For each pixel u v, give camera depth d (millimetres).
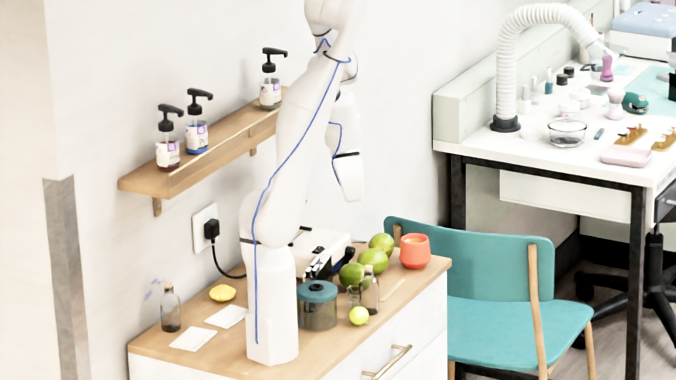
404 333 3843
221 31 3769
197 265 3834
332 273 3872
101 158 3470
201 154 3566
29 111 3345
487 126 4815
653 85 5071
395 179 4592
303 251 3851
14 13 3283
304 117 3382
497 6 4969
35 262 3469
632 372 4704
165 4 3574
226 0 3766
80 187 3426
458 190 4774
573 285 5676
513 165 4670
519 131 4775
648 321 5437
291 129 3389
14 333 3562
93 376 3565
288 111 3391
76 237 3438
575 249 5790
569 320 4438
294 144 3392
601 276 5481
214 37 3749
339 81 3405
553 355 4272
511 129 4767
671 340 5167
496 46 4712
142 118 3569
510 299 4121
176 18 3616
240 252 3981
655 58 5256
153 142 3616
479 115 4782
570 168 4567
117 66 3467
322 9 3350
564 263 5724
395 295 3805
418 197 4727
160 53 3587
